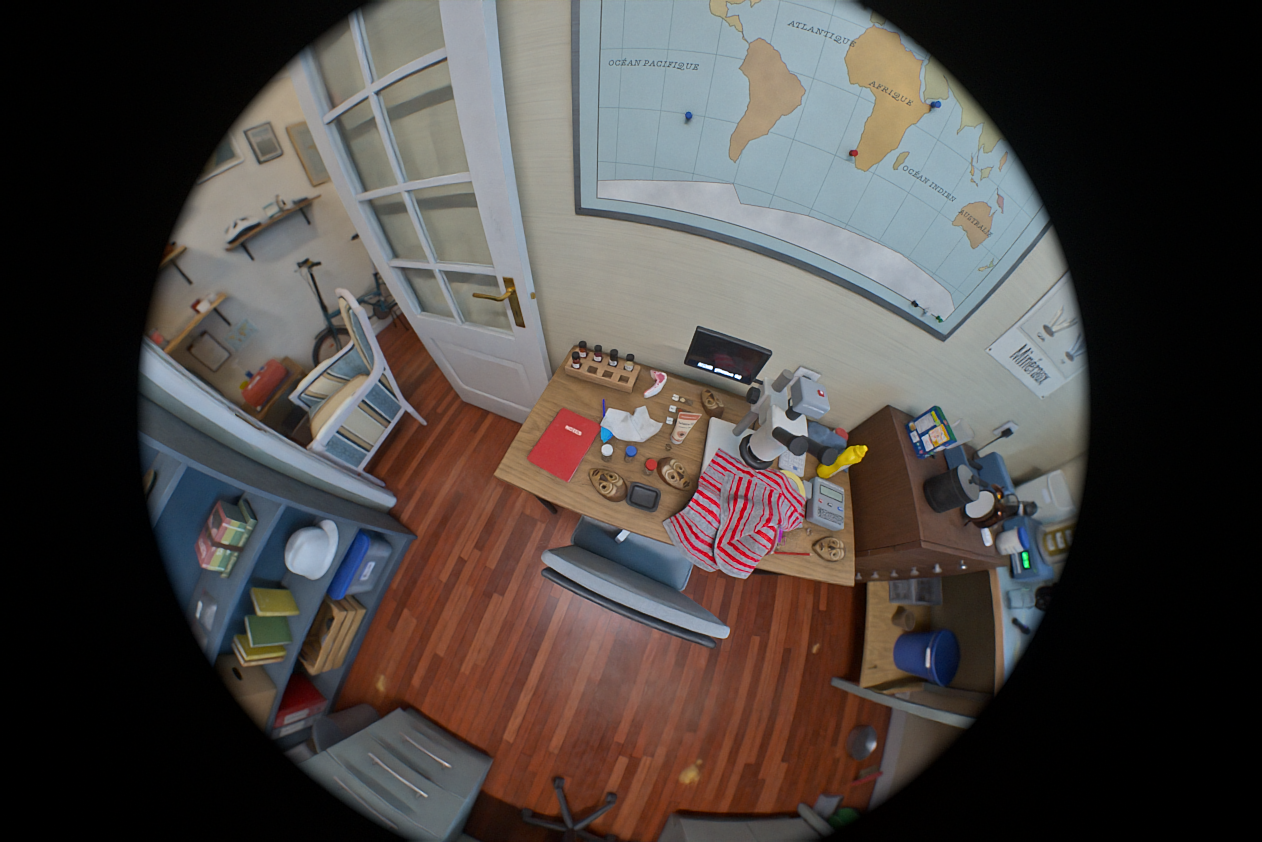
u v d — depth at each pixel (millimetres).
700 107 310
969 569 416
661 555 832
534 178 521
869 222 341
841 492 650
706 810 466
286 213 836
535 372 1067
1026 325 238
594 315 858
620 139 401
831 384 710
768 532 522
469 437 1550
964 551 364
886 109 177
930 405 569
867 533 588
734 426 794
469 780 418
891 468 578
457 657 866
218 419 361
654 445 779
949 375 467
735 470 702
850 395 706
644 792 547
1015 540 288
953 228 246
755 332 689
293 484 616
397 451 1448
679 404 871
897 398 621
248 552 365
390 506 1227
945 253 288
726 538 583
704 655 945
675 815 458
